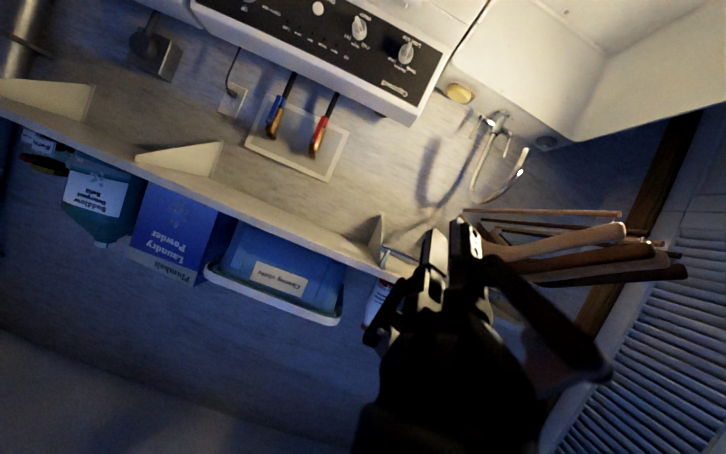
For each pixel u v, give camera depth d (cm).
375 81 49.0
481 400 7.0
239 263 43.7
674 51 41.4
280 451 72.8
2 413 48.3
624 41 51.2
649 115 43.6
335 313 48.7
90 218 43.5
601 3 46.5
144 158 42.3
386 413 7.3
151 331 70.1
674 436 42.5
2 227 61.1
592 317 66.9
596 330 66.0
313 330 74.9
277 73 62.9
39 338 66.9
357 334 76.5
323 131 60.7
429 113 68.3
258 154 65.6
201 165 59.9
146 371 71.8
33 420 50.4
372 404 8.5
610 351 60.6
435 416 7.8
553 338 6.3
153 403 69.0
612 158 76.1
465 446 5.7
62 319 66.8
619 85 52.2
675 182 60.2
